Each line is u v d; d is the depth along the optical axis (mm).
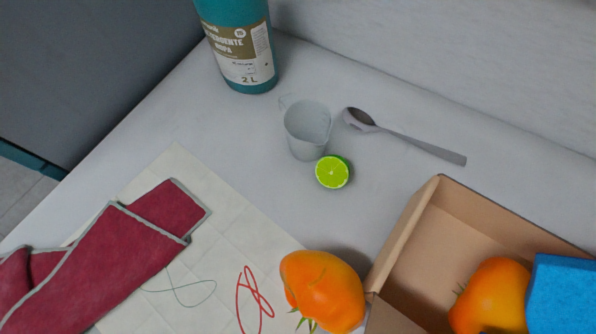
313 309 265
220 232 393
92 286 361
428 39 411
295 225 394
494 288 270
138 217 399
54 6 338
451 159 421
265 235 389
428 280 355
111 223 394
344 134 451
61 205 420
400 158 430
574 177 407
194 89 501
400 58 463
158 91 502
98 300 347
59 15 346
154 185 427
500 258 299
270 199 411
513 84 397
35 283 368
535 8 314
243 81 456
